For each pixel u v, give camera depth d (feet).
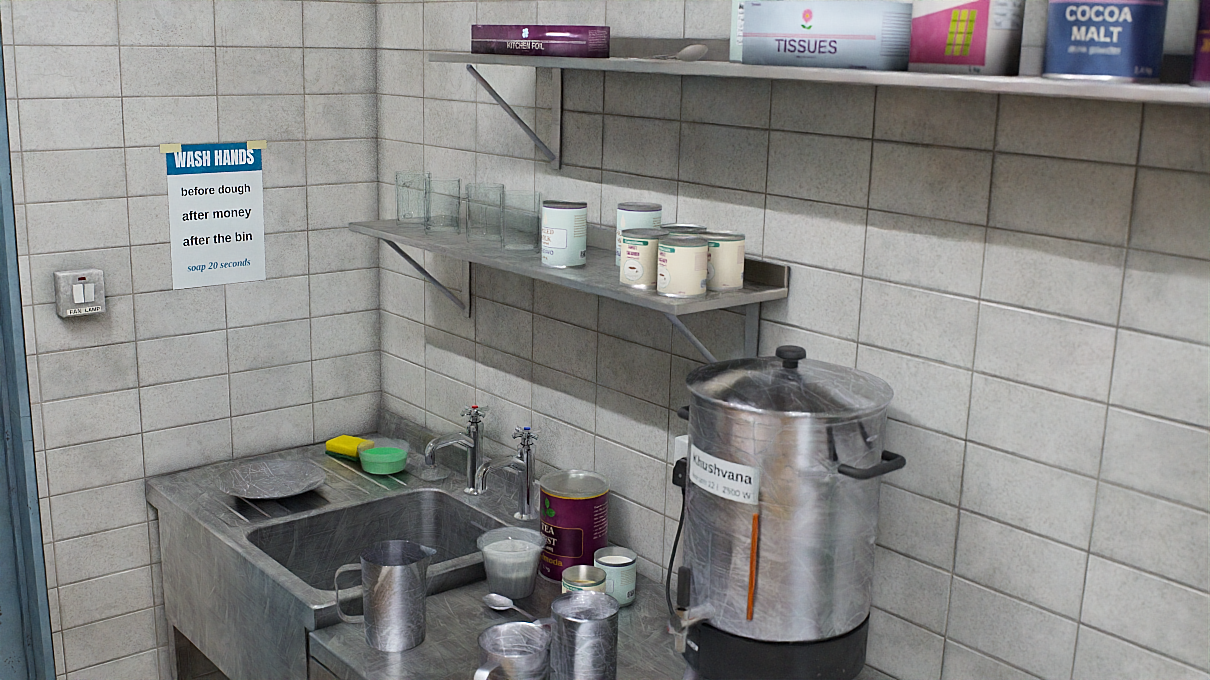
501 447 8.545
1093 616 5.246
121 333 8.312
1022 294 5.314
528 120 7.827
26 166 7.704
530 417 8.234
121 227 8.172
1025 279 5.294
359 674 6.251
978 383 5.544
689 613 5.402
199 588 8.094
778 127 6.250
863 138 5.854
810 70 5.036
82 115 7.866
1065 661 5.378
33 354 7.958
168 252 8.416
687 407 5.976
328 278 9.253
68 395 8.158
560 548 7.298
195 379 8.722
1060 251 5.150
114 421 8.397
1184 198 4.715
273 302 8.999
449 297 8.511
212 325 8.727
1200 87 4.042
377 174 9.347
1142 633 5.080
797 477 5.221
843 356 6.124
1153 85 4.062
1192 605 4.898
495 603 7.048
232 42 8.415
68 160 7.865
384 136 9.198
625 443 7.510
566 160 7.588
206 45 8.302
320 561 8.152
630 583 7.071
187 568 8.218
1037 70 5.083
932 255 5.644
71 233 7.967
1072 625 5.330
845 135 5.933
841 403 5.223
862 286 5.976
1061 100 5.054
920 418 5.814
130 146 8.106
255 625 7.439
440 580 7.246
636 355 7.325
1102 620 5.216
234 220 8.677
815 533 5.289
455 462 8.918
